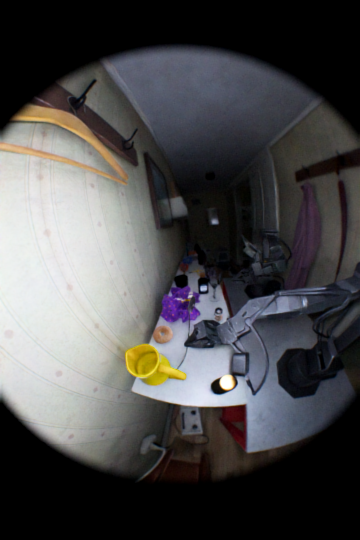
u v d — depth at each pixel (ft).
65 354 0.278
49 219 0.301
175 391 0.573
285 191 2.038
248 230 8.054
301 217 1.568
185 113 1.007
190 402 0.462
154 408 0.759
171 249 2.915
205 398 0.478
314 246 1.373
